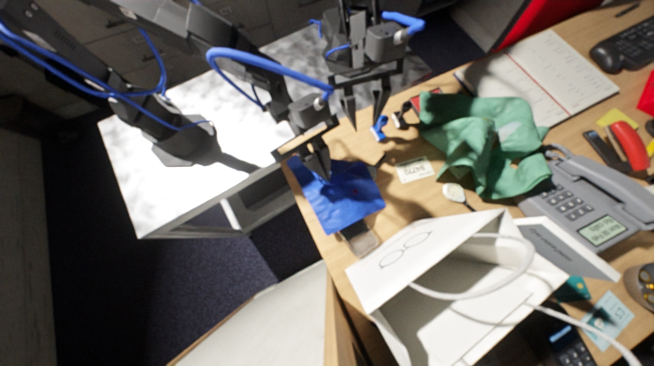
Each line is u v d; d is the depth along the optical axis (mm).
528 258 117
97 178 1233
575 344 316
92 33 791
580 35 572
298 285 674
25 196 1118
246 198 935
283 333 309
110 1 186
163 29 204
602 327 357
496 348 348
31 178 1179
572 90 497
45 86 1159
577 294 373
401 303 317
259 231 1134
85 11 733
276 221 1151
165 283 1055
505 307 187
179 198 498
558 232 202
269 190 946
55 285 1054
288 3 1015
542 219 207
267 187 950
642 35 549
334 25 602
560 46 541
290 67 623
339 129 481
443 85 520
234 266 1079
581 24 585
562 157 414
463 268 300
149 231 474
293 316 367
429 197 430
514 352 347
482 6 1429
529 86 501
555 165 413
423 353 201
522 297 186
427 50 1541
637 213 335
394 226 412
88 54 294
